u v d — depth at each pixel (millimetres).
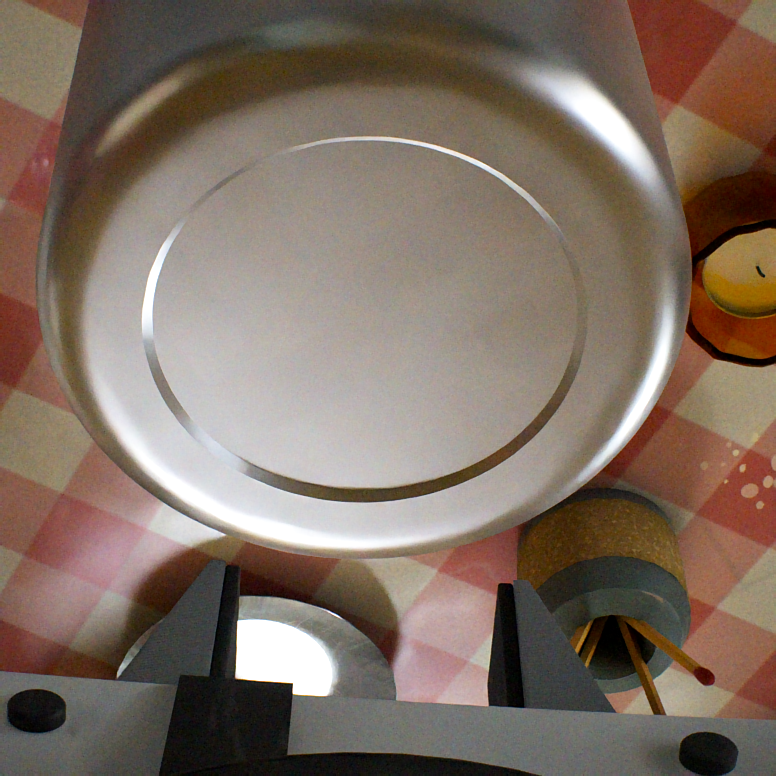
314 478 493
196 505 495
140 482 494
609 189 447
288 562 811
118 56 463
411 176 446
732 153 710
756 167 713
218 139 438
